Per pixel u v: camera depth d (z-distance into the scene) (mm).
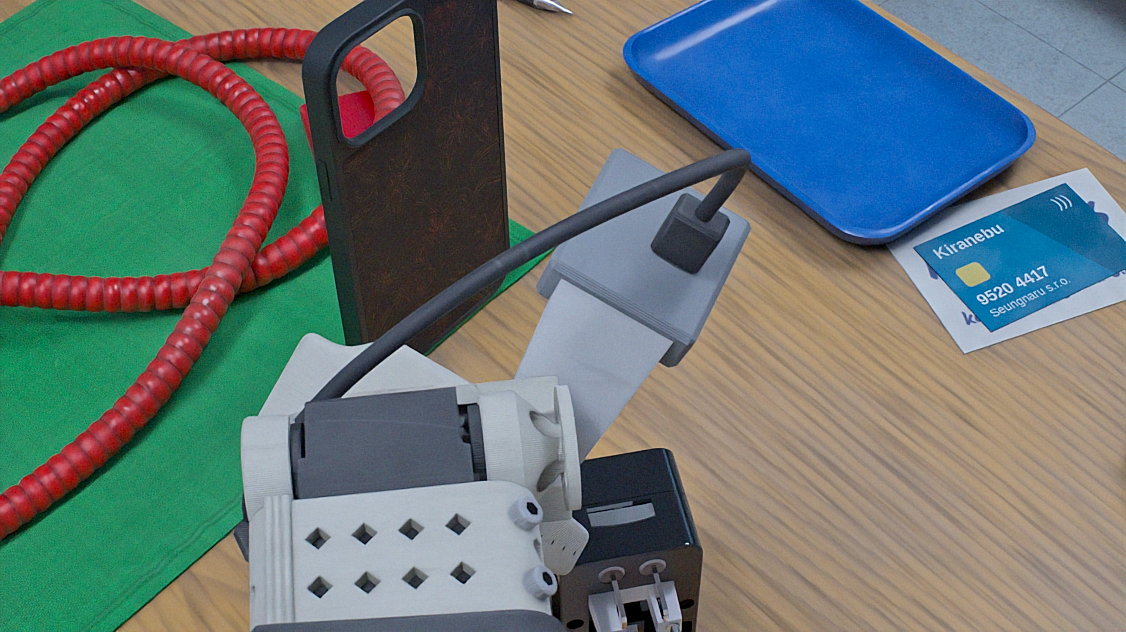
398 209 567
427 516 279
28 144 699
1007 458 588
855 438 597
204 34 777
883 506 575
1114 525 565
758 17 768
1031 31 2255
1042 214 675
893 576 555
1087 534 563
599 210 306
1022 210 677
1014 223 671
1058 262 655
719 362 624
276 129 688
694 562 484
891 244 665
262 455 293
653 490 491
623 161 358
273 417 301
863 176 688
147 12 790
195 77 717
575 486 298
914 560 559
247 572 562
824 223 662
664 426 604
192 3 795
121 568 562
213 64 716
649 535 479
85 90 724
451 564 273
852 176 689
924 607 545
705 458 593
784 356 626
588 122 723
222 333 639
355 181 539
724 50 751
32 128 730
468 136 579
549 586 271
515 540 277
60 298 625
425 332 621
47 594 554
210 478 588
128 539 570
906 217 666
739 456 593
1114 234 666
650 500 490
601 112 728
